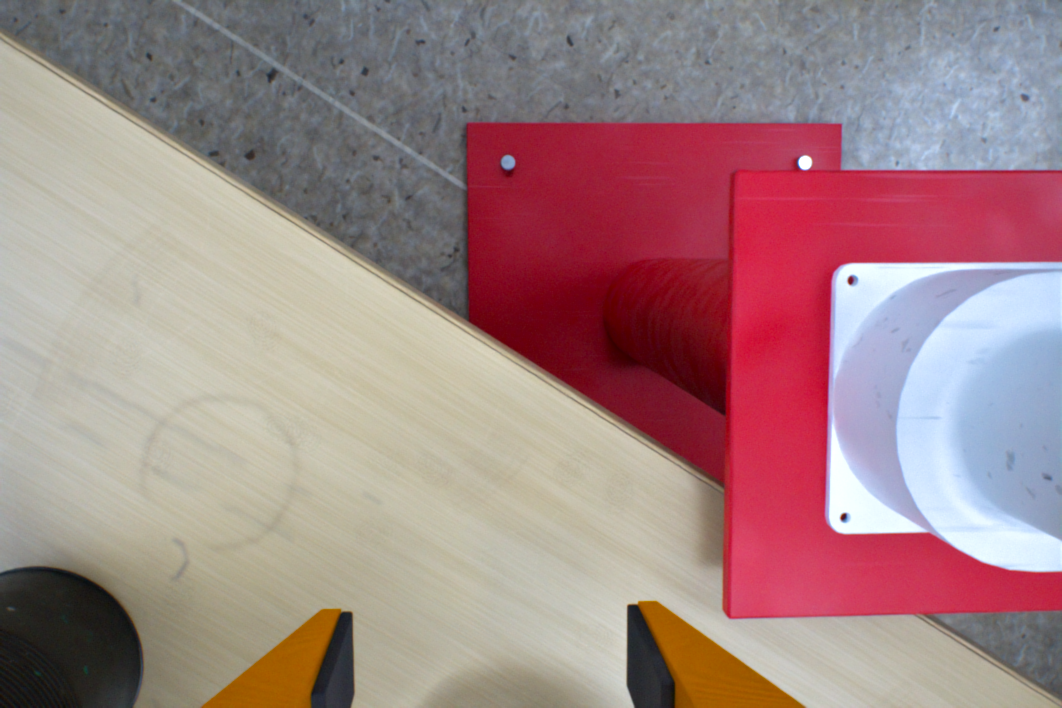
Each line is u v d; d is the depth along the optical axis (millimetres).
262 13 1191
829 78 1239
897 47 1240
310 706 137
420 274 1236
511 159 1205
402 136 1217
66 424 481
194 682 499
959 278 425
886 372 409
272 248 477
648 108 1230
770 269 458
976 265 458
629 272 1171
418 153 1220
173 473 487
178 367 481
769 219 455
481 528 499
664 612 165
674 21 1220
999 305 389
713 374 676
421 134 1218
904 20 1236
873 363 424
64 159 467
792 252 458
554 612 506
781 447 468
